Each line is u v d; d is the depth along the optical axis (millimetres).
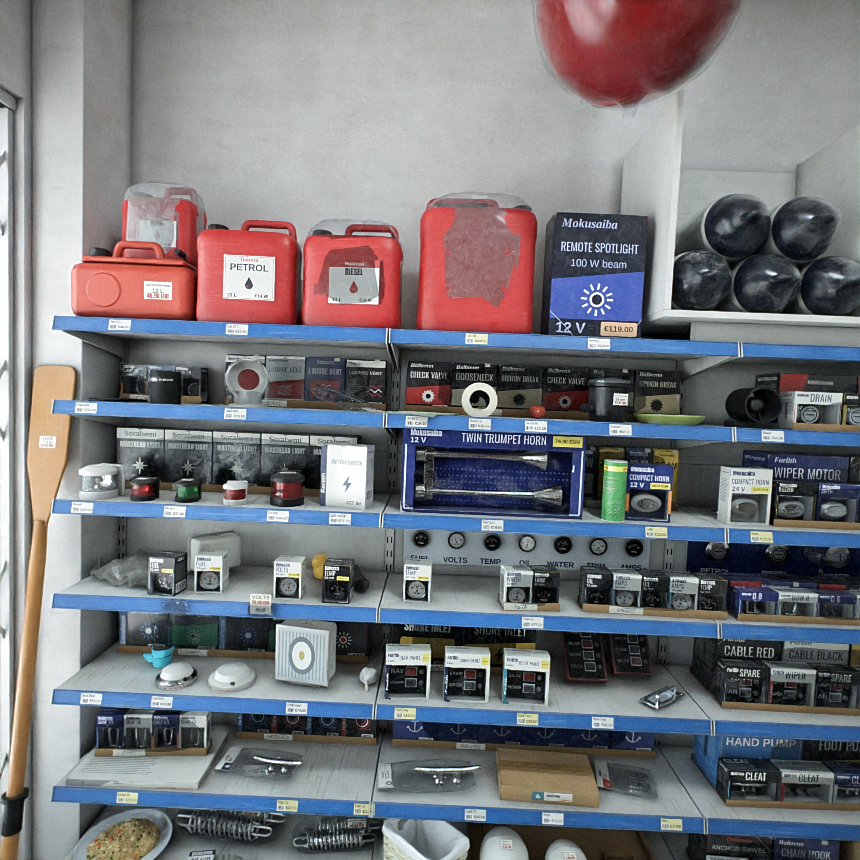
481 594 1751
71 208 1685
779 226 1532
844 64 1890
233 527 1951
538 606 1626
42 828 1799
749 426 1622
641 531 1568
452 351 1891
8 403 1670
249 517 1579
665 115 1550
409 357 1909
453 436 1610
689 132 1909
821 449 1908
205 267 1568
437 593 1744
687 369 1830
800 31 1886
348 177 1933
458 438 1610
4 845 1574
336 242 1567
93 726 1850
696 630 1581
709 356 1686
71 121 1671
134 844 1734
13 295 1673
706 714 1638
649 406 1804
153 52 1918
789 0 1881
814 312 1563
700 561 1927
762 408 1621
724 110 1904
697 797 1707
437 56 1906
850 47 1886
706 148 1912
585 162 1920
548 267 1623
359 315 1573
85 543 1766
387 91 1915
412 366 1808
